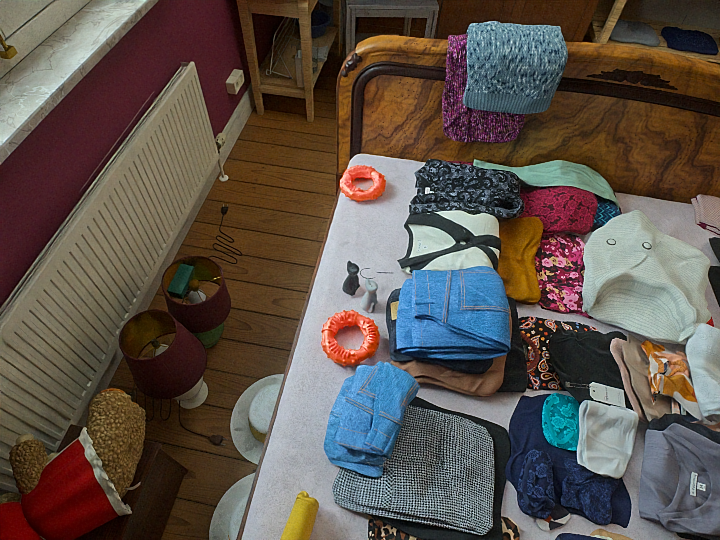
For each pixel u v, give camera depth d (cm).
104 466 108.7
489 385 106.6
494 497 94.9
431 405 106.7
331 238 137.8
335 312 121.6
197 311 145.9
